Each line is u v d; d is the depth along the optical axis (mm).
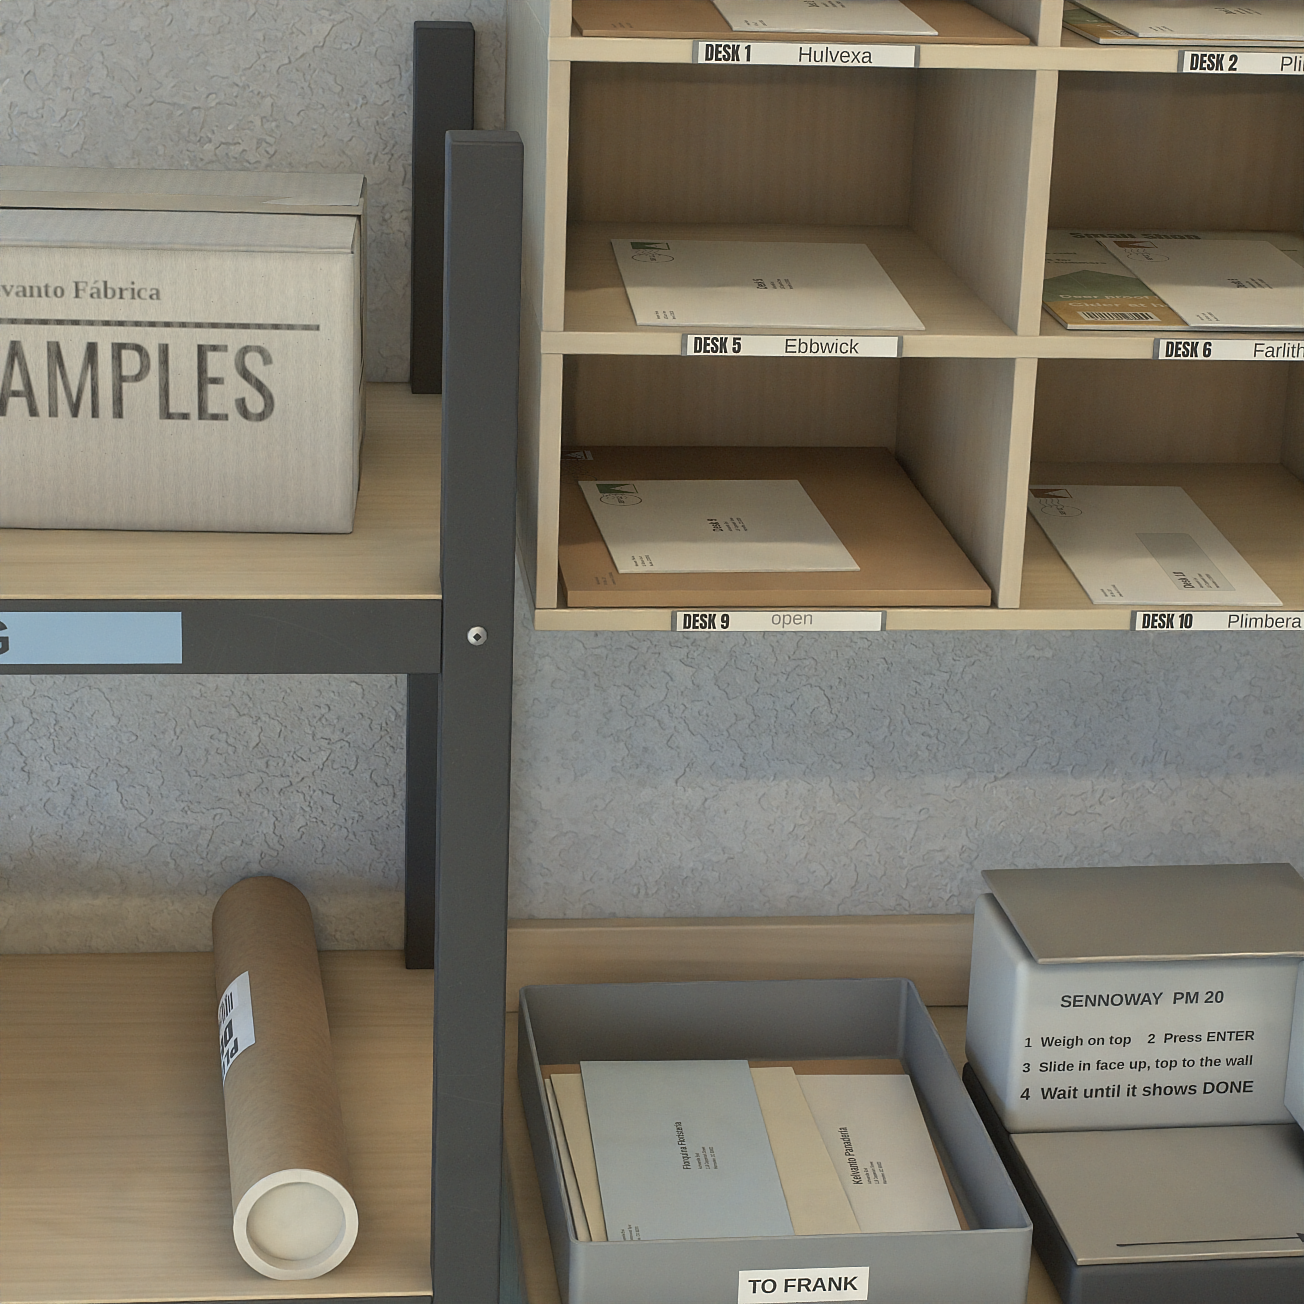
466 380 1494
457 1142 1618
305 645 1527
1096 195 1953
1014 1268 1696
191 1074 1879
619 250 1827
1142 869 1916
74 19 1862
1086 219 1957
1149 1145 1828
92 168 1767
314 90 1890
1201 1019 1831
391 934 2065
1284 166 1960
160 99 1882
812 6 1691
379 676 2009
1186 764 2088
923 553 1761
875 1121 1913
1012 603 1699
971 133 1764
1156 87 1936
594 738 2038
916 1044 1973
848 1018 2001
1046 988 1810
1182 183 1957
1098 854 2102
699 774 2053
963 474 1786
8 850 2019
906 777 2070
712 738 2047
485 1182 1627
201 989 1994
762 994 1989
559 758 2040
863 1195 1822
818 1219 1782
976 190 1751
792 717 2048
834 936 2078
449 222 1471
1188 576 1763
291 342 1587
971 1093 1916
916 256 1851
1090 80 1930
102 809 2017
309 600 1521
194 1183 1750
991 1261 1693
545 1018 1975
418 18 1883
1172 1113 1848
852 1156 1868
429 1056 1913
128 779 2013
